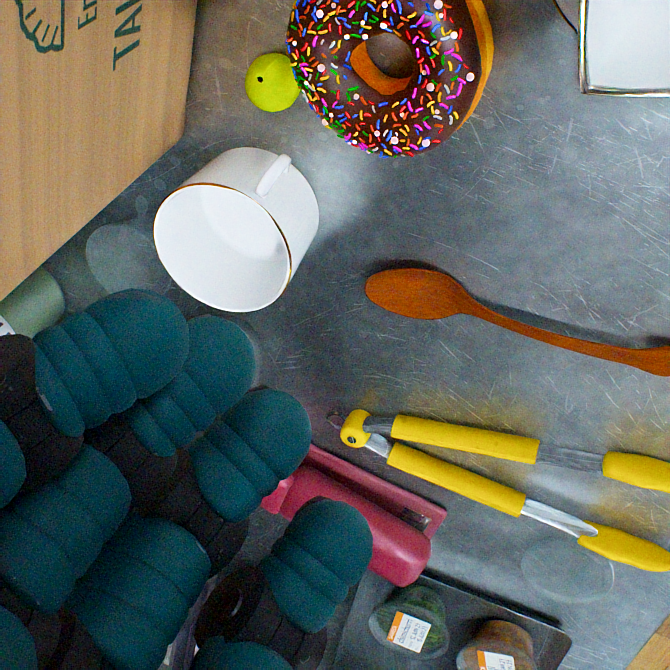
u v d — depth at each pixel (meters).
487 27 0.451
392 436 0.630
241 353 0.121
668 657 2.036
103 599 0.119
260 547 0.790
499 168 0.513
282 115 0.540
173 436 0.119
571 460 0.594
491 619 0.739
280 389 0.671
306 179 0.560
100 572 0.122
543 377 0.585
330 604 0.137
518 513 0.630
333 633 0.827
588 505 0.635
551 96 0.479
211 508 0.131
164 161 0.588
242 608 0.133
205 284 0.572
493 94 0.489
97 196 0.485
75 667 0.111
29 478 0.094
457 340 0.591
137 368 0.097
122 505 0.114
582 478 0.623
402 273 0.564
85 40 0.414
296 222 0.532
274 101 0.504
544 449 0.603
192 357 0.119
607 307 0.540
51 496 0.107
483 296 0.565
